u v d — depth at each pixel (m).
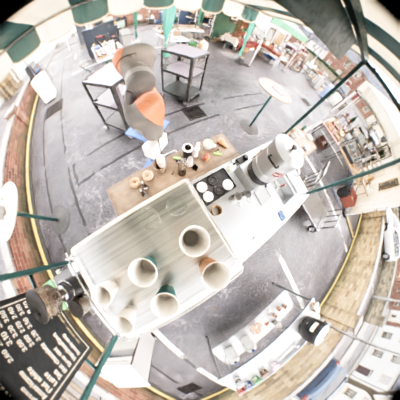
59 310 0.405
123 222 0.446
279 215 1.153
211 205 1.048
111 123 1.760
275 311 1.553
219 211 1.038
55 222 1.442
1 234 0.447
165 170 1.033
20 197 1.165
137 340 1.028
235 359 1.079
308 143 1.486
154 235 0.460
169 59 2.561
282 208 1.183
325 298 2.085
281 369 1.260
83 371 0.575
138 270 0.384
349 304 1.480
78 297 0.533
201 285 0.455
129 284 0.406
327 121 2.329
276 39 4.455
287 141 0.681
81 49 2.352
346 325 1.141
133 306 0.389
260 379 0.763
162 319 0.399
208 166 1.111
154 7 0.234
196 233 0.482
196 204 0.511
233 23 2.808
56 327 0.307
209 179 1.071
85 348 0.367
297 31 1.724
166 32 1.572
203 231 0.385
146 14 3.170
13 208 0.556
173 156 1.071
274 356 0.904
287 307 1.493
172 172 1.041
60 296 0.382
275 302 1.582
